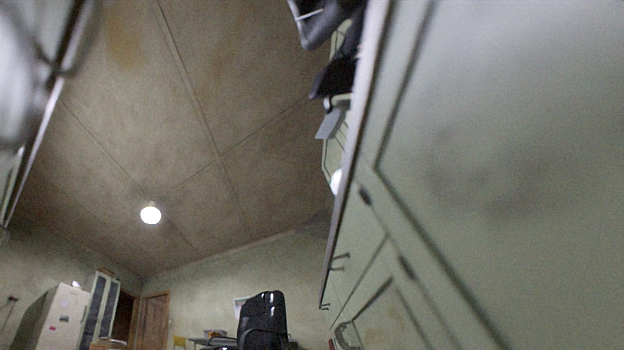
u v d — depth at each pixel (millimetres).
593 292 114
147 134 1812
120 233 3374
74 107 1664
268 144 1792
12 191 492
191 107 1585
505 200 145
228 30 1199
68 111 1691
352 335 623
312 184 2133
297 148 1800
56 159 2147
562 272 125
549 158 119
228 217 2744
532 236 135
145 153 1985
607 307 111
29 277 2960
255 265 3113
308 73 1339
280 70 1339
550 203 123
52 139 1942
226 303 3222
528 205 133
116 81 1477
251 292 2987
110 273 3939
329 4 450
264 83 1408
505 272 157
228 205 2535
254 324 1479
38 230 3223
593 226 109
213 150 1885
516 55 122
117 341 1692
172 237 3336
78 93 1569
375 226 328
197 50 1289
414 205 234
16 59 157
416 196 228
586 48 97
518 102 126
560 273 126
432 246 226
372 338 467
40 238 3223
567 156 112
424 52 182
